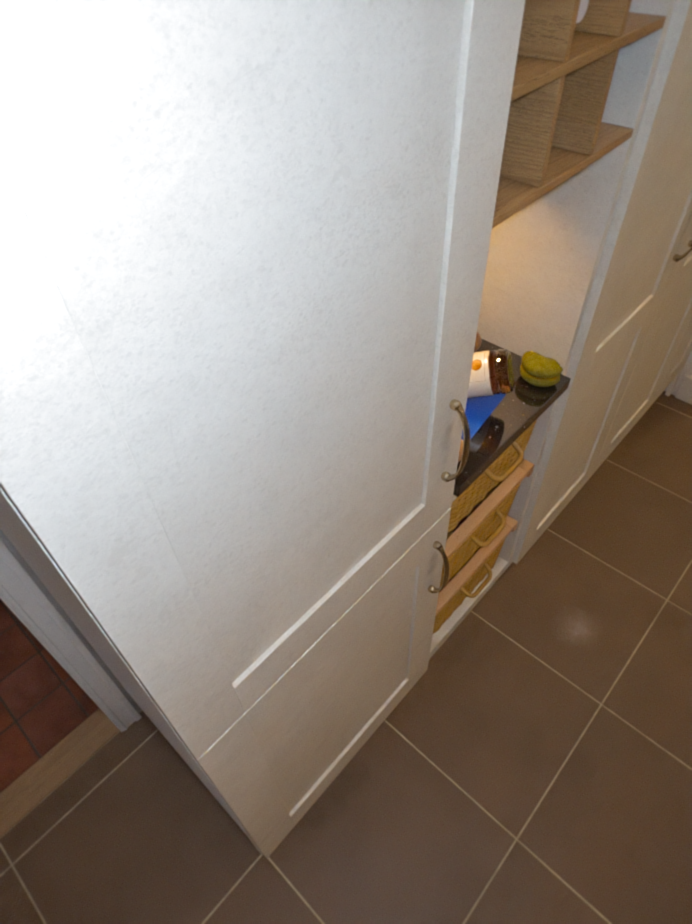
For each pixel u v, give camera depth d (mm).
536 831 1499
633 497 2210
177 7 341
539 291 1226
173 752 1663
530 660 1802
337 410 673
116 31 324
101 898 1441
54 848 1517
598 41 758
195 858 1489
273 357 549
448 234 660
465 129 585
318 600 888
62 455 421
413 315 696
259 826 1190
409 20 474
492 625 1886
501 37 557
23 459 400
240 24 373
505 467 1375
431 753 1634
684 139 1108
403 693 1562
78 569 486
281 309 526
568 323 1221
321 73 436
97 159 349
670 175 1149
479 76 561
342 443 717
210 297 460
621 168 987
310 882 1446
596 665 1783
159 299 427
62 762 1654
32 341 365
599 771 1586
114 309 404
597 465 2074
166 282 424
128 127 353
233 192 429
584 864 1448
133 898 1438
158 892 1445
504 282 1273
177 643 647
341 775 1606
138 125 357
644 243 1239
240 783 995
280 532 710
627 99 925
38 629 1263
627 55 893
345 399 675
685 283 1731
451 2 498
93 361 411
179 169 390
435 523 1094
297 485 687
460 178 619
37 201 336
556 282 1188
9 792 1608
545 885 1423
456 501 1224
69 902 1438
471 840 1492
